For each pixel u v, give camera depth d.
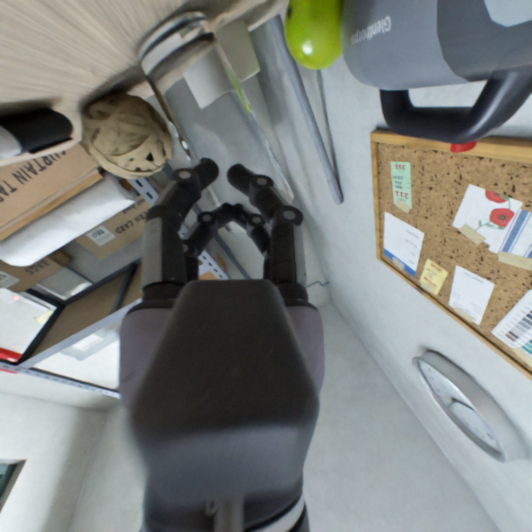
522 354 0.322
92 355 1.516
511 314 0.306
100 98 0.173
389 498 0.988
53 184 0.535
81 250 1.033
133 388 0.074
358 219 0.621
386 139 0.351
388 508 0.970
